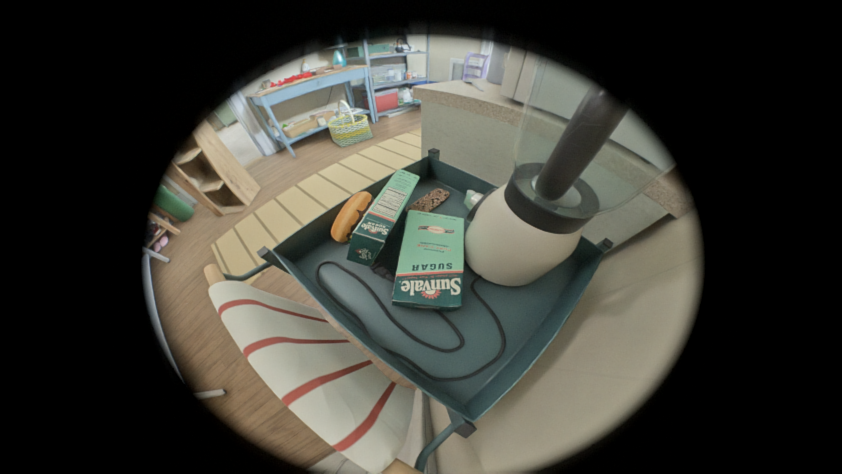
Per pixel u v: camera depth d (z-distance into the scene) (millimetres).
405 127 1906
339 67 1169
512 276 272
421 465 135
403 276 276
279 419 702
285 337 207
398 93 1937
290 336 223
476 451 198
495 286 322
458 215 389
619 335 200
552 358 298
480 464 164
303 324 301
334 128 1522
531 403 229
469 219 287
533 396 242
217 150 921
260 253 262
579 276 303
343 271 334
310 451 627
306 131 1587
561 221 172
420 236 305
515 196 190
